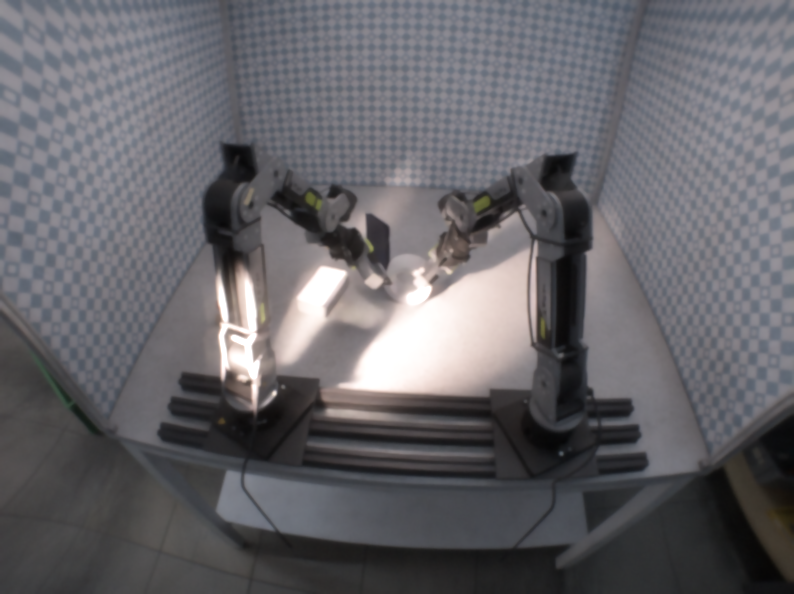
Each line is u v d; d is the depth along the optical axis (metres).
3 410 1.661
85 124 0.598
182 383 0.781
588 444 0.673
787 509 1.152
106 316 0.734
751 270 0.612
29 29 0.493
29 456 1.493
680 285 0.863
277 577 1.265
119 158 0.718
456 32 1.057
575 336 0.614
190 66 0.920
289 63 1.142
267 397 0.662
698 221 0.783
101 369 0.715
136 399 0.773
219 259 0.560
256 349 0.617
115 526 1.315
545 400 0.629
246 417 0.657
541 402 0.642
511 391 0.779
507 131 1.265
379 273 0.846
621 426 0.719
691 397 0.781
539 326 0.608
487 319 0.971
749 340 0.610
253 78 1.174
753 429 0.559
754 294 0.603
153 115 0.811
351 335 0.929
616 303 1.018
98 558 1.221
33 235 0.519
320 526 1.219
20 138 0.485
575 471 0.610
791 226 0.527
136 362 0.847
